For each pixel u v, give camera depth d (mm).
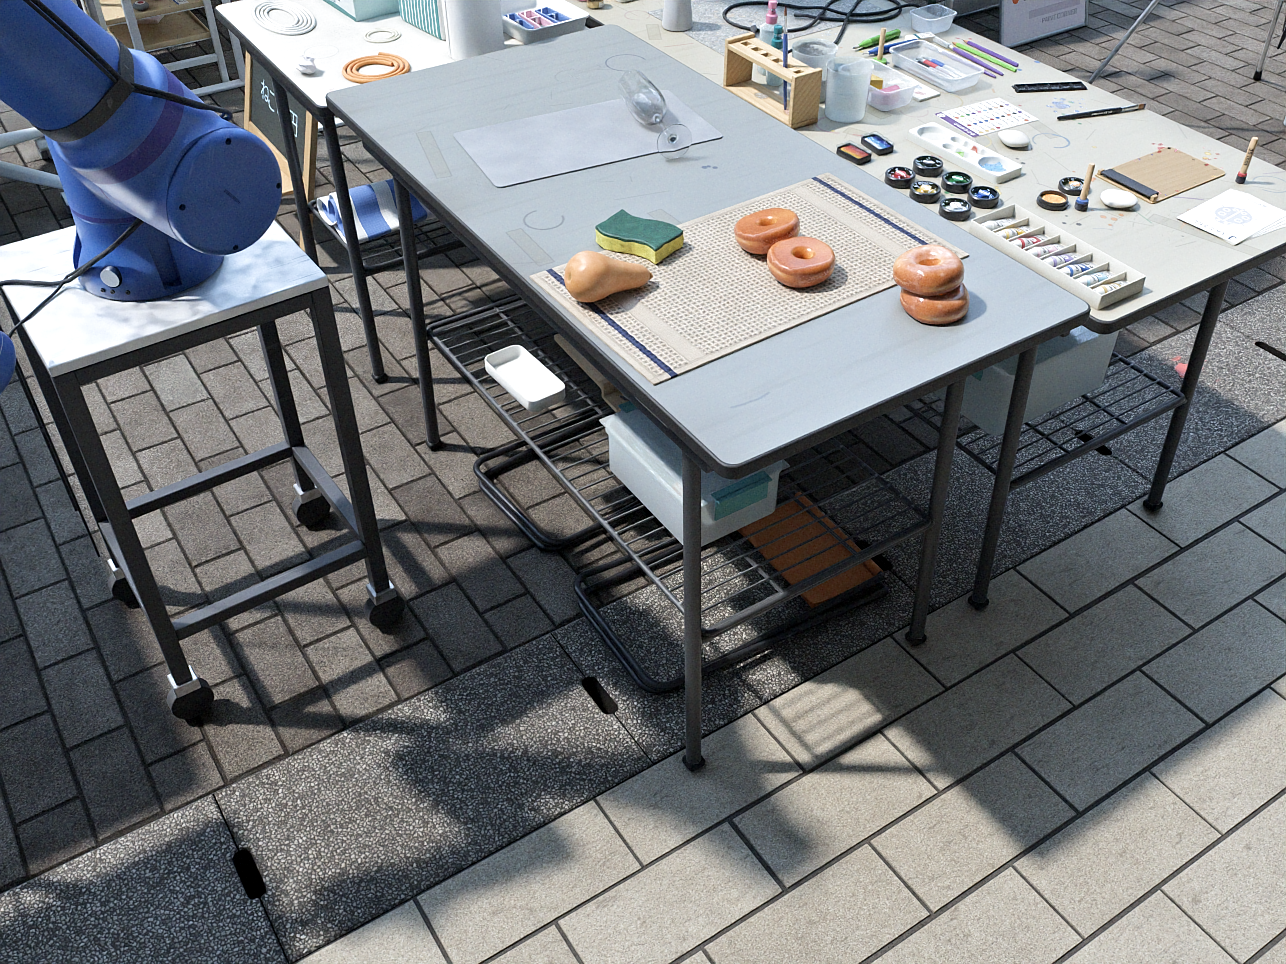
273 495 2413
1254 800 1872
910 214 1764
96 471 1635
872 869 1783
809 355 1497
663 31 2403
